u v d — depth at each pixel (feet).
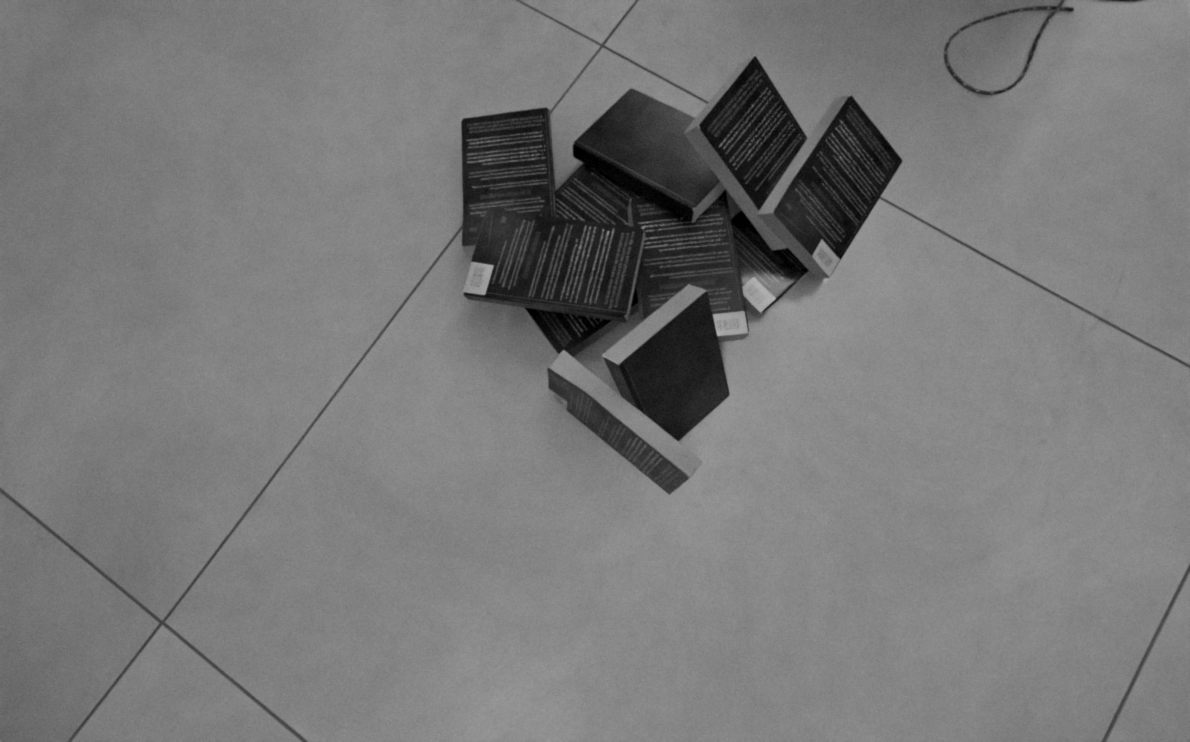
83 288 2.542
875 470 2.229
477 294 2.115
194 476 2.352
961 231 2.402
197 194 2.607
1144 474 2.179
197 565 2.281
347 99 2.667
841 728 2.059
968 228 2.403
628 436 2.025
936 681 2.074
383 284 2.477
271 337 2.454
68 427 2.419
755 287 2.322
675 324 1.826
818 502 2.217
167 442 2.386
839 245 2.264
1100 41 2.542
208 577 2.270
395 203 2.550
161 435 2.393
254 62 2.732
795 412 2.288
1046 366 2.276
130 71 2.754
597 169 2.351
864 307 2.358
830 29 2.619
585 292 2.077
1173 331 2.279
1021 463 2.208
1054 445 2.215
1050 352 2.286
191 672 2.202
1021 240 2.382
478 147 2.387
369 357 2.416
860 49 2.592
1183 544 2.125
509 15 2.715
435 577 2.229
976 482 2.202
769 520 2.212
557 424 2.324
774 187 2.205
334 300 2.474
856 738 2.050
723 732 2.075
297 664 2.190
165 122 2.690
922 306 2.347
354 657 2.185
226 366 2.439
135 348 2.474
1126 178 2.413
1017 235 2.387
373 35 2.729
